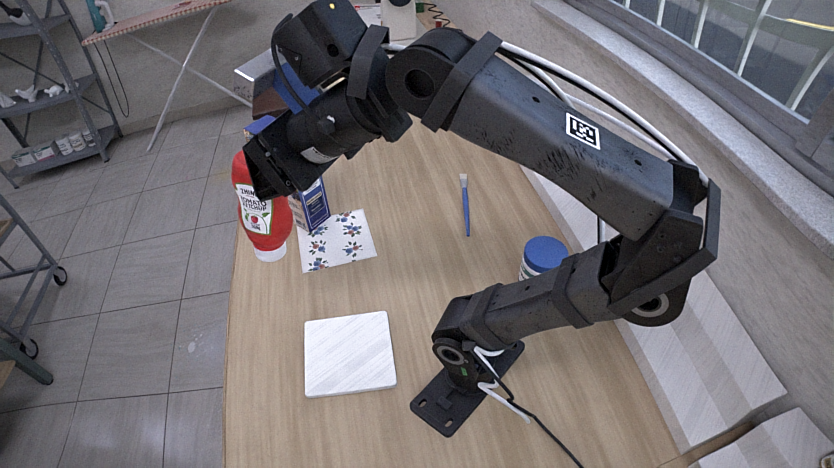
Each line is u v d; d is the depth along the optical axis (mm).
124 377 1452
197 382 1450
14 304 1721
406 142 1082
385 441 569
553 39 999
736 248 553
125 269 1866
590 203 313
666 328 625
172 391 1420
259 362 663
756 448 441
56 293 1767
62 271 1792
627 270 325
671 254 294
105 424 1304
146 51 2503
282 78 352
